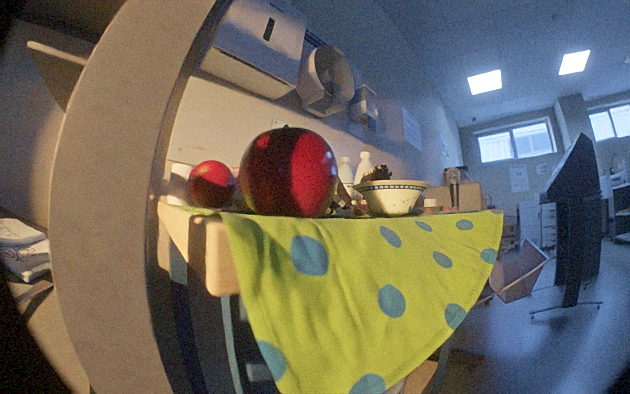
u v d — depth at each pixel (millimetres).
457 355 686
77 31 176
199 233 79
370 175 527
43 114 129
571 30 1346
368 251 116
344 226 123
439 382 496
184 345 269
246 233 75
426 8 1828
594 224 1024
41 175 125
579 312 556
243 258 68
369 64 1341
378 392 59
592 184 775
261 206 134
